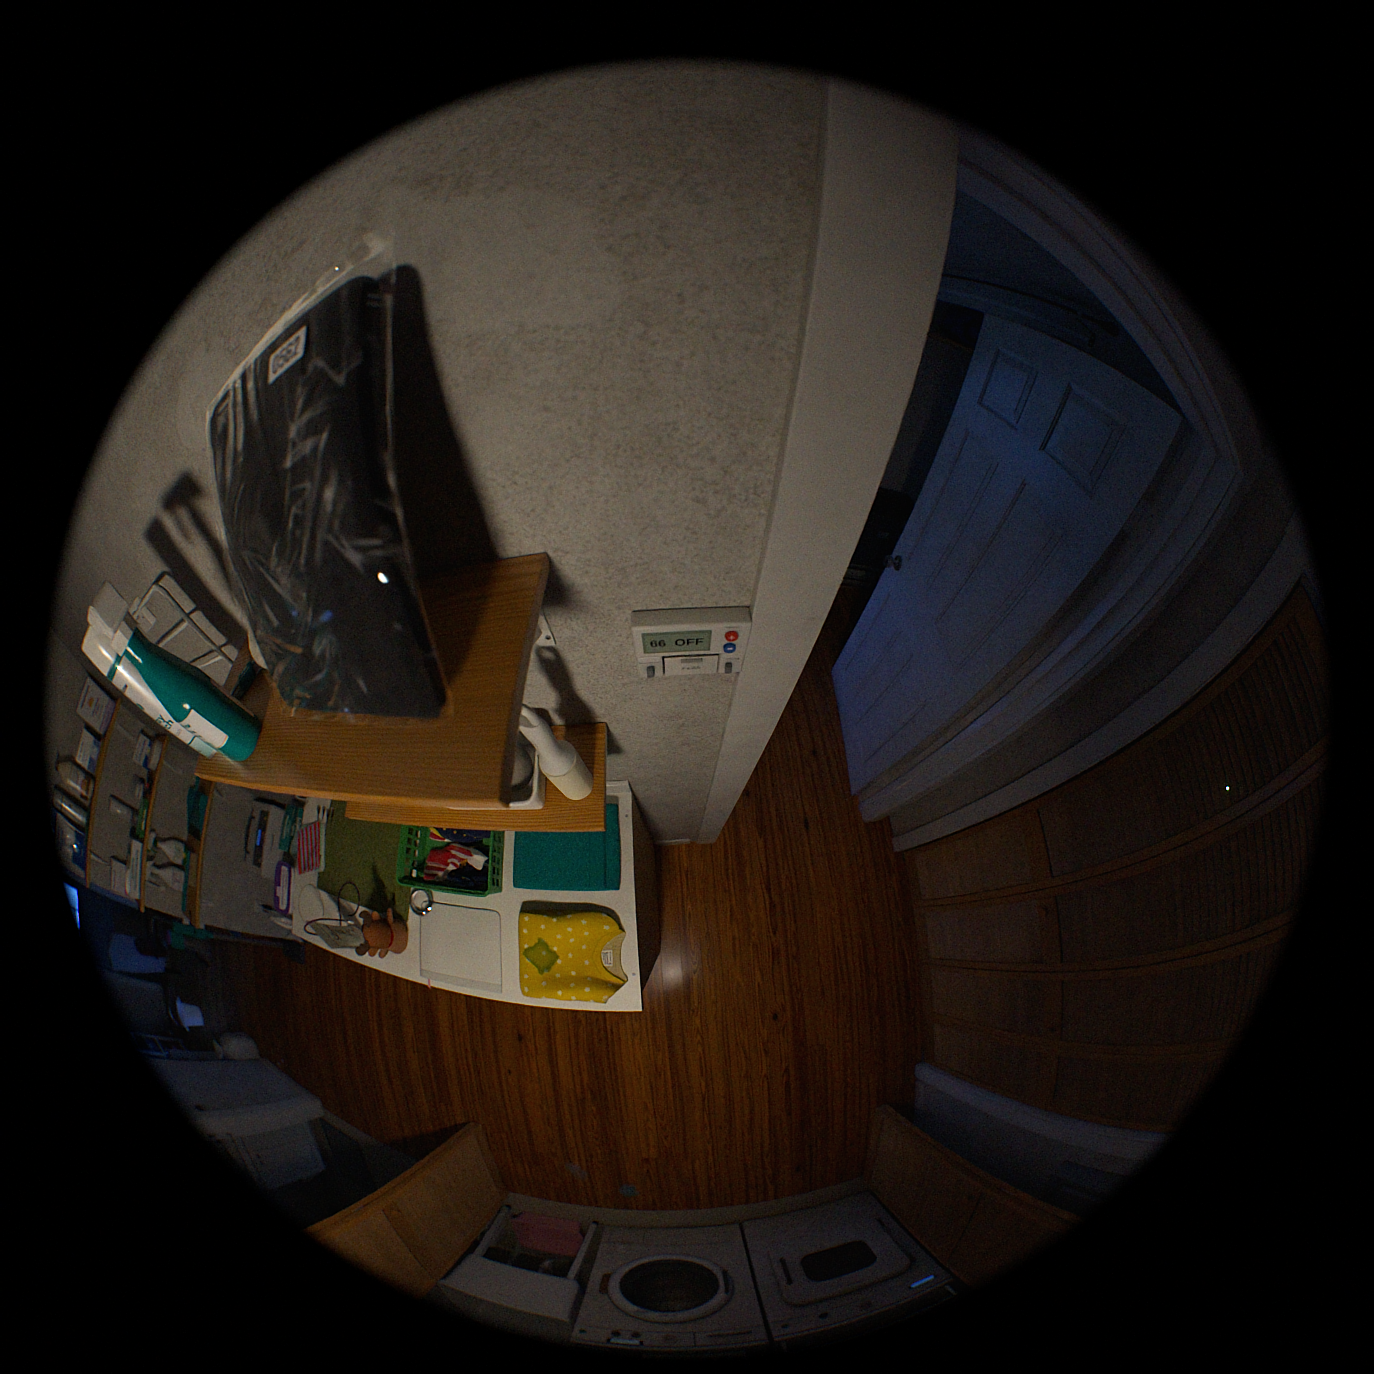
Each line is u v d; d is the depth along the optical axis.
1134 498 0.273
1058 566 0.543
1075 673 0.563
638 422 0.211
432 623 0.262
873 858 1.639
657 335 0.155
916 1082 1.003
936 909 1.297
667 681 0.503
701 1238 0.485
